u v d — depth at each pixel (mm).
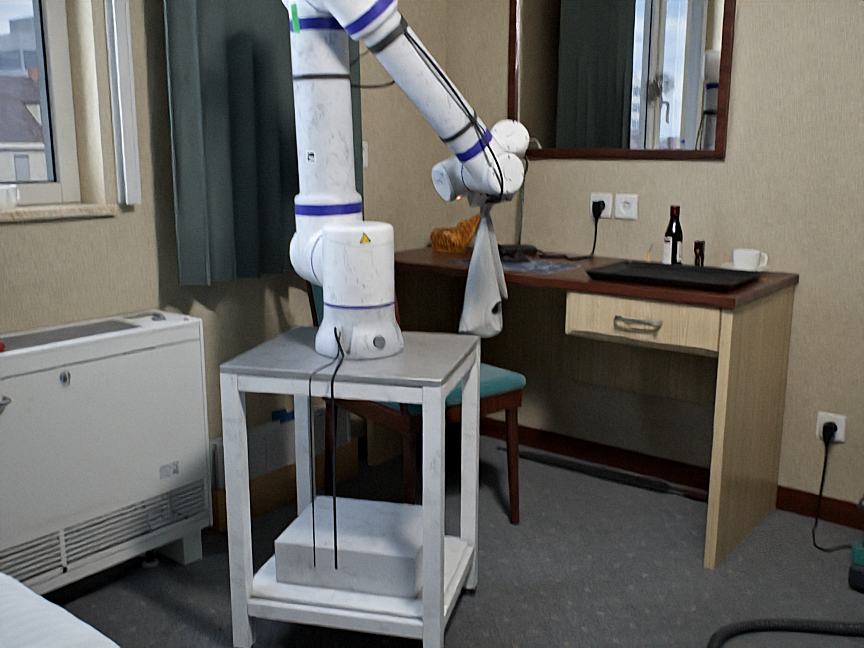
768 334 2469
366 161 3001
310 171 1978
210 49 2297
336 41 1925
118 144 2260
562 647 1989
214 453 2592
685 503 2796
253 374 1802
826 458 2607
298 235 2032
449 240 3114
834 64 2457
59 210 2137
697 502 2804
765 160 2615
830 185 2513
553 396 3219
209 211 2383
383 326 1894
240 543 1889
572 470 3059
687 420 2903
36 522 1983
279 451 2748
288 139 2542
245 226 2457
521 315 3223
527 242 3184
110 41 2207
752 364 2389
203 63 2306
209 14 2279
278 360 1862
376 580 1917
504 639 2021
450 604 1922
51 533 2015
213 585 2264
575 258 2910
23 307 2125
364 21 1814
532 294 3178
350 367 1805
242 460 1860
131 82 2221
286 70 2503
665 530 2599
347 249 1842
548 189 3095
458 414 2409
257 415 2766
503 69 3133
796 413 2676
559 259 2917
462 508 2173
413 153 3203
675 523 2647
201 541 2516
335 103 1948
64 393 1996
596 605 2172
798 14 2495
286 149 2549
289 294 2808
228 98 2390
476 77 3210
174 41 2230
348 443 2972
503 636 2033
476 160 2007
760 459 2562
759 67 2584
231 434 1842
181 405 2257
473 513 2169
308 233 1999
